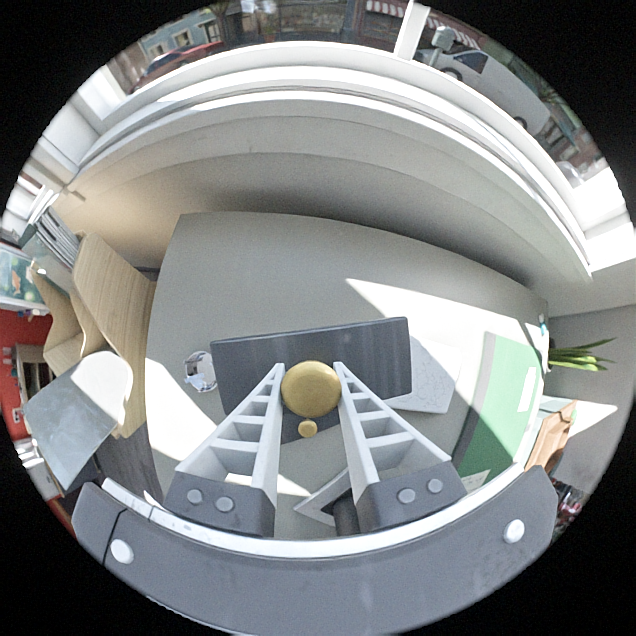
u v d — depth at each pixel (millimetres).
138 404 309
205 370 253
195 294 267
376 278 278
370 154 181
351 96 106
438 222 296
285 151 193
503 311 284
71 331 401
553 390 418
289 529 224
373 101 106
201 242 276
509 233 229
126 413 261
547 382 476
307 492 239
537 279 314
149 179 222
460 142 107
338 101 105
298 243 280
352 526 159
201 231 278
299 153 197
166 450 234
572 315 364
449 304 279
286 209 357
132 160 148
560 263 185
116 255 226
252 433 55
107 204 251
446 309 278
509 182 116
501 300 286
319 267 277
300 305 270
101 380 322
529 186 111
